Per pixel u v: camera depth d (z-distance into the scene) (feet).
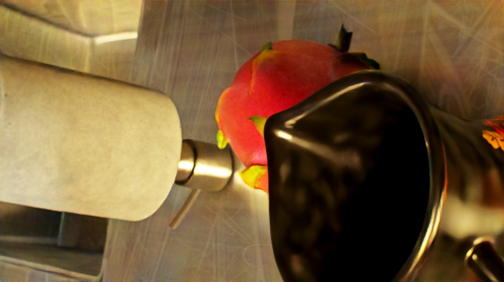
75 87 1.721
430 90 1.614
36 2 3.362
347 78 1.020
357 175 1.133
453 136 0.971
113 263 2.514
